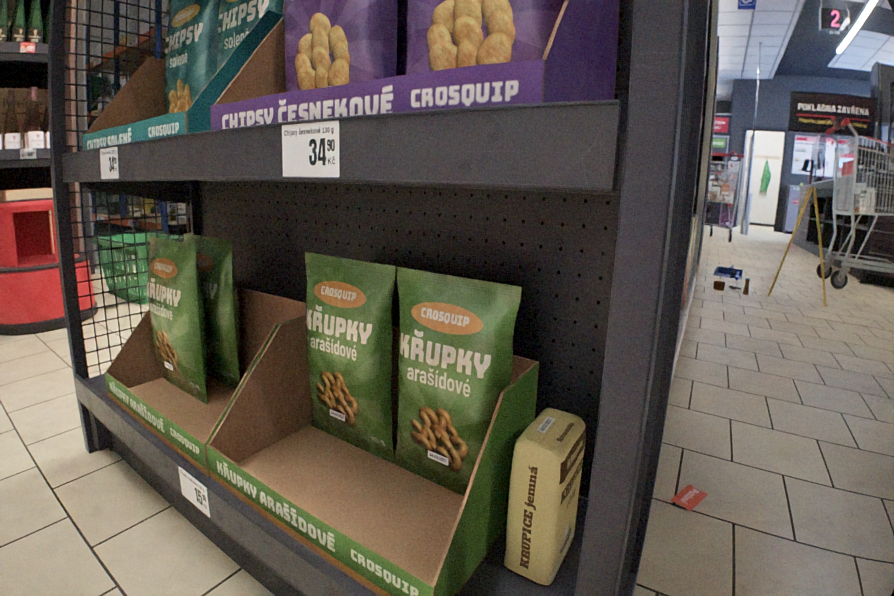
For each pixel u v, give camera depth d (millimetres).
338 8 447
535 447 407
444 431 519
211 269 756
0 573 500
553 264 533
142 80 770
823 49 7081
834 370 1414
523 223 546
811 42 6901
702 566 631
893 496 739
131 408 681
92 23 5683
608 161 242
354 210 693
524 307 562
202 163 454
